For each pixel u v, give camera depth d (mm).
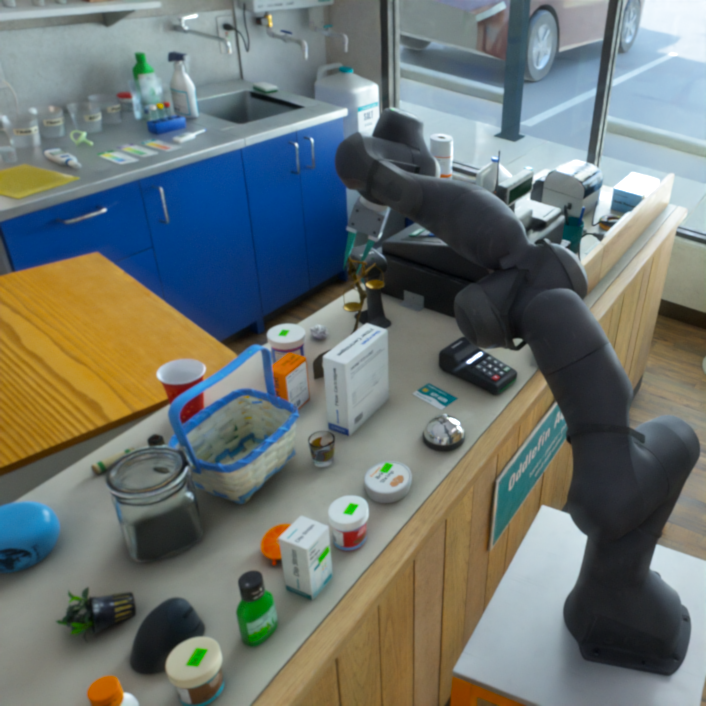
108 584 1060
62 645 974
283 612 1066
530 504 1975
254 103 3173
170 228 2497
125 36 2706
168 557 1114
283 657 1008
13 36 2352
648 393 3211
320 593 1103
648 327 2906
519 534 1956
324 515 1231
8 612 1001
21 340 1669
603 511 926
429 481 1337
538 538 1329
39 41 2431
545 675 1102
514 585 1233
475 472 1378
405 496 1296
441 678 1679
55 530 1080
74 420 1482
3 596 1019
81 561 1085
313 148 2997
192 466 1144
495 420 1516
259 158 2785
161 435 1329
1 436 1416
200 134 2620
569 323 975
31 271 1911
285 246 3083
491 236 1032
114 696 821
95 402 1535
